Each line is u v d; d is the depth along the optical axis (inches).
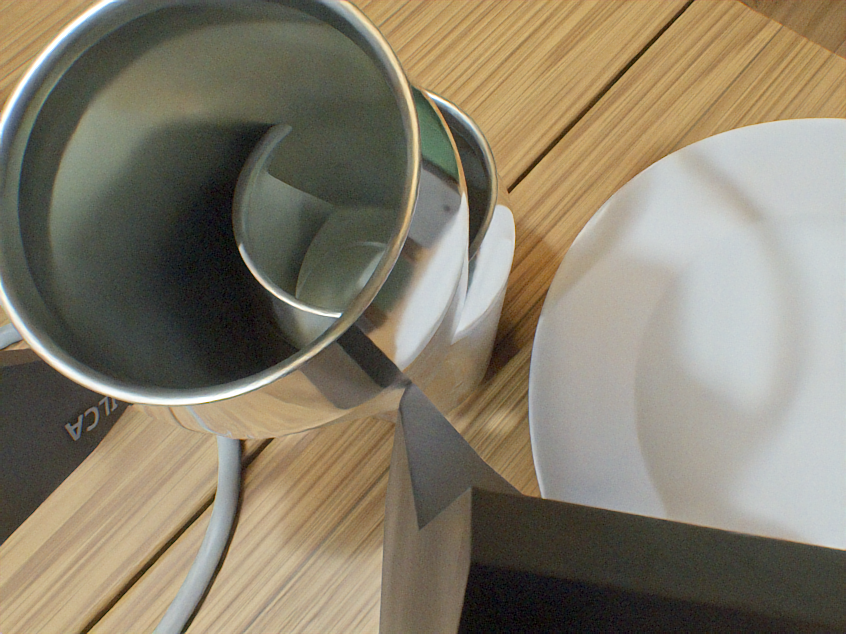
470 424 8.40
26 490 3.35
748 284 8.45
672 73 10.29
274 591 7.78
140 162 4.18
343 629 7.59
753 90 10.09
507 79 10.43
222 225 5.63
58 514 8.26
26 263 2.87
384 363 3.01
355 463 8.29
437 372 5.54
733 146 8.58
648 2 10.86
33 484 3.40
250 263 4.46
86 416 3.71
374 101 4.26
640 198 8.40
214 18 3.46
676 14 10.89
